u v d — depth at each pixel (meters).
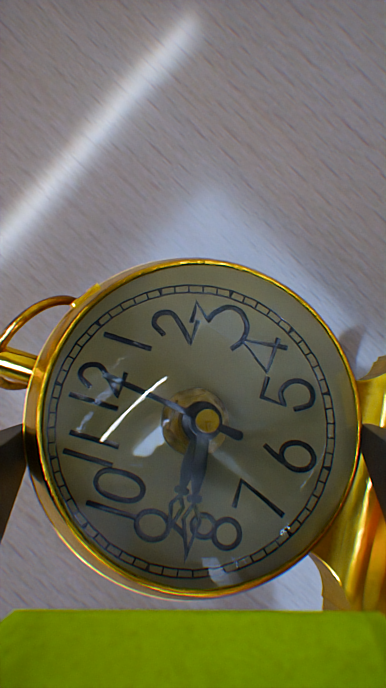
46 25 0.204
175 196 0.204
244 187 0.202
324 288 0.202
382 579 0.135
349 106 0.196
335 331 0.203
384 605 0.132
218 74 0.199
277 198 0.201
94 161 0.206
